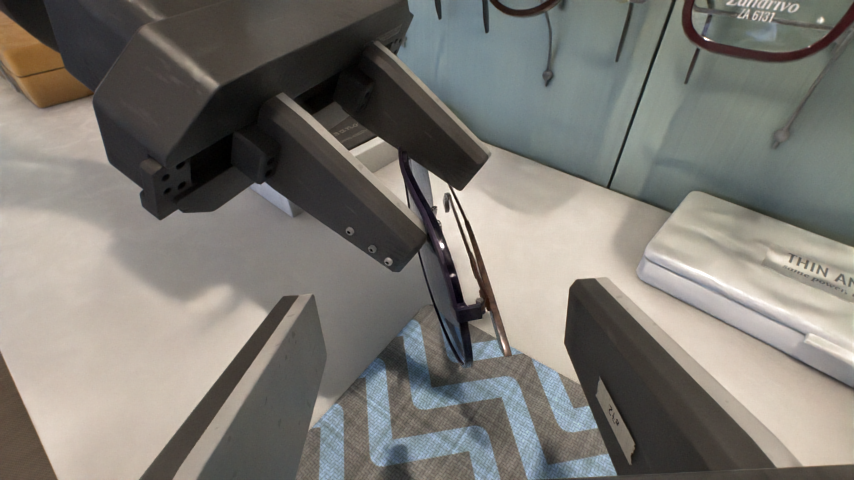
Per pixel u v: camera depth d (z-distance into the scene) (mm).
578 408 224
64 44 118
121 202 372
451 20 409
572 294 94
